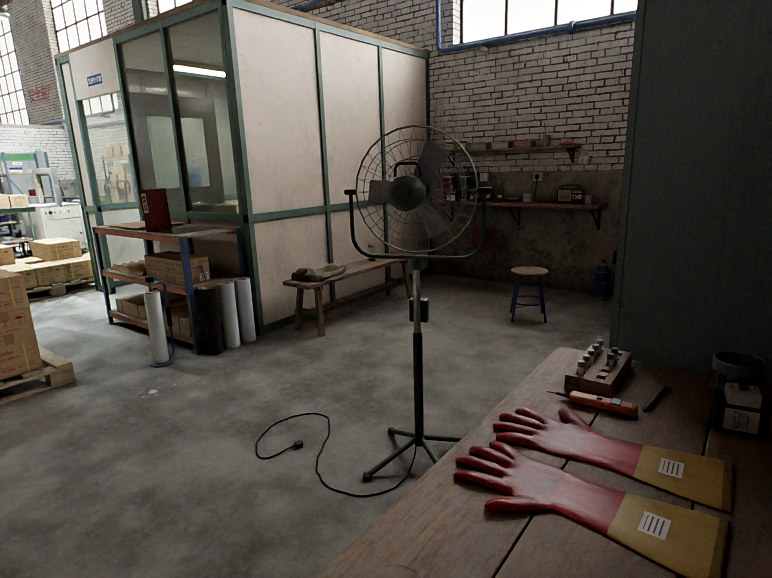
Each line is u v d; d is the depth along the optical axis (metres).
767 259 1.121
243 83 3.616
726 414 0.860
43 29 10.843
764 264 1.126
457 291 5.154
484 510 0.695
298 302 4.043
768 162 1.083
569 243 4.984
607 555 0.609
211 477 2.182
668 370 1.124
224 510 1.969
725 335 1.202
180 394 2.999
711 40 1.097
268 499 2.025
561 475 0.756
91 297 5.411
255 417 2.693
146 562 1.720
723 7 1.073
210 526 1.883
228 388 3.059
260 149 3.807
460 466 0.796
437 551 0.624
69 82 5.068
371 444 2.397
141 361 3.541
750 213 1.122
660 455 0.800
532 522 0.669
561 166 4.874
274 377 3.197
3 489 2.147
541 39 4.734
